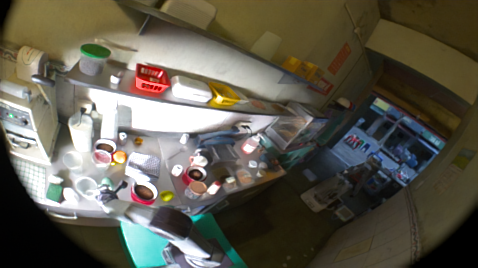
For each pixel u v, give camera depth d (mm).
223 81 966
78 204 198
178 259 197
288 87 1396
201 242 177
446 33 954
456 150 646
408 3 1099
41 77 189
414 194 765
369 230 766
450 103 1997
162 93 597
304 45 1184
